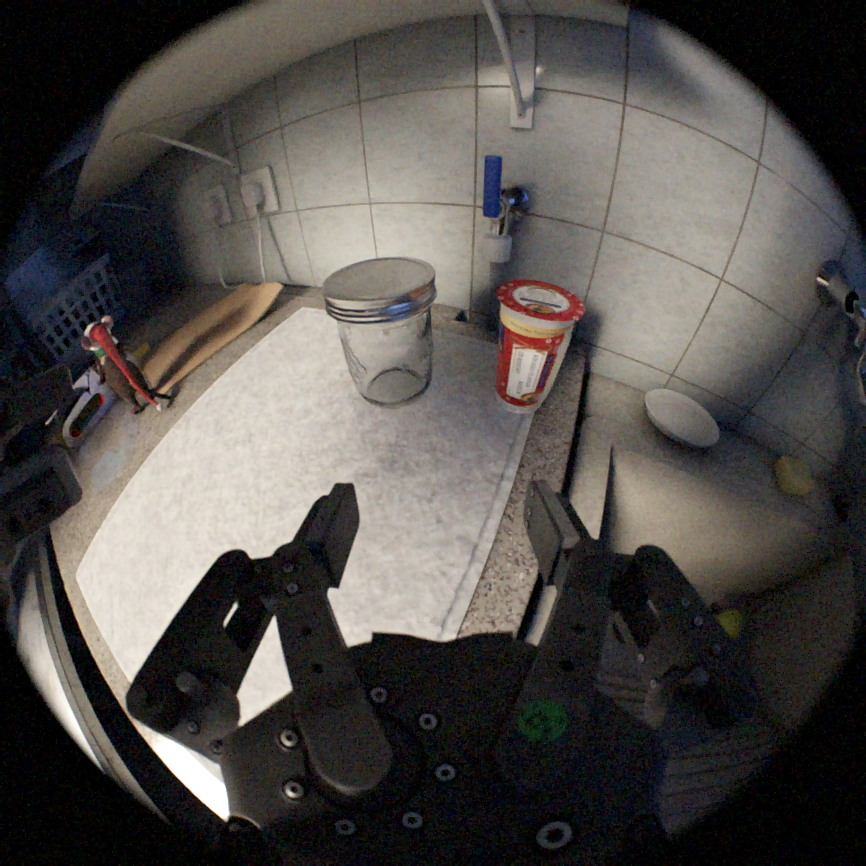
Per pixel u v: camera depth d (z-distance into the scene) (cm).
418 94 19.3
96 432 29.1
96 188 20.3
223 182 35.2
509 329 21.7
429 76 17.1
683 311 26.0
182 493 23.1
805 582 23.3
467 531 21.4
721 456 28.8
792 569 26.2
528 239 29.5
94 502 21.6
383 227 35.4
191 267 58.9
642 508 36.0
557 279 31.7
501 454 25.5
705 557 36.8
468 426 27.4
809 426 21.9
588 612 5.1
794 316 16.5
